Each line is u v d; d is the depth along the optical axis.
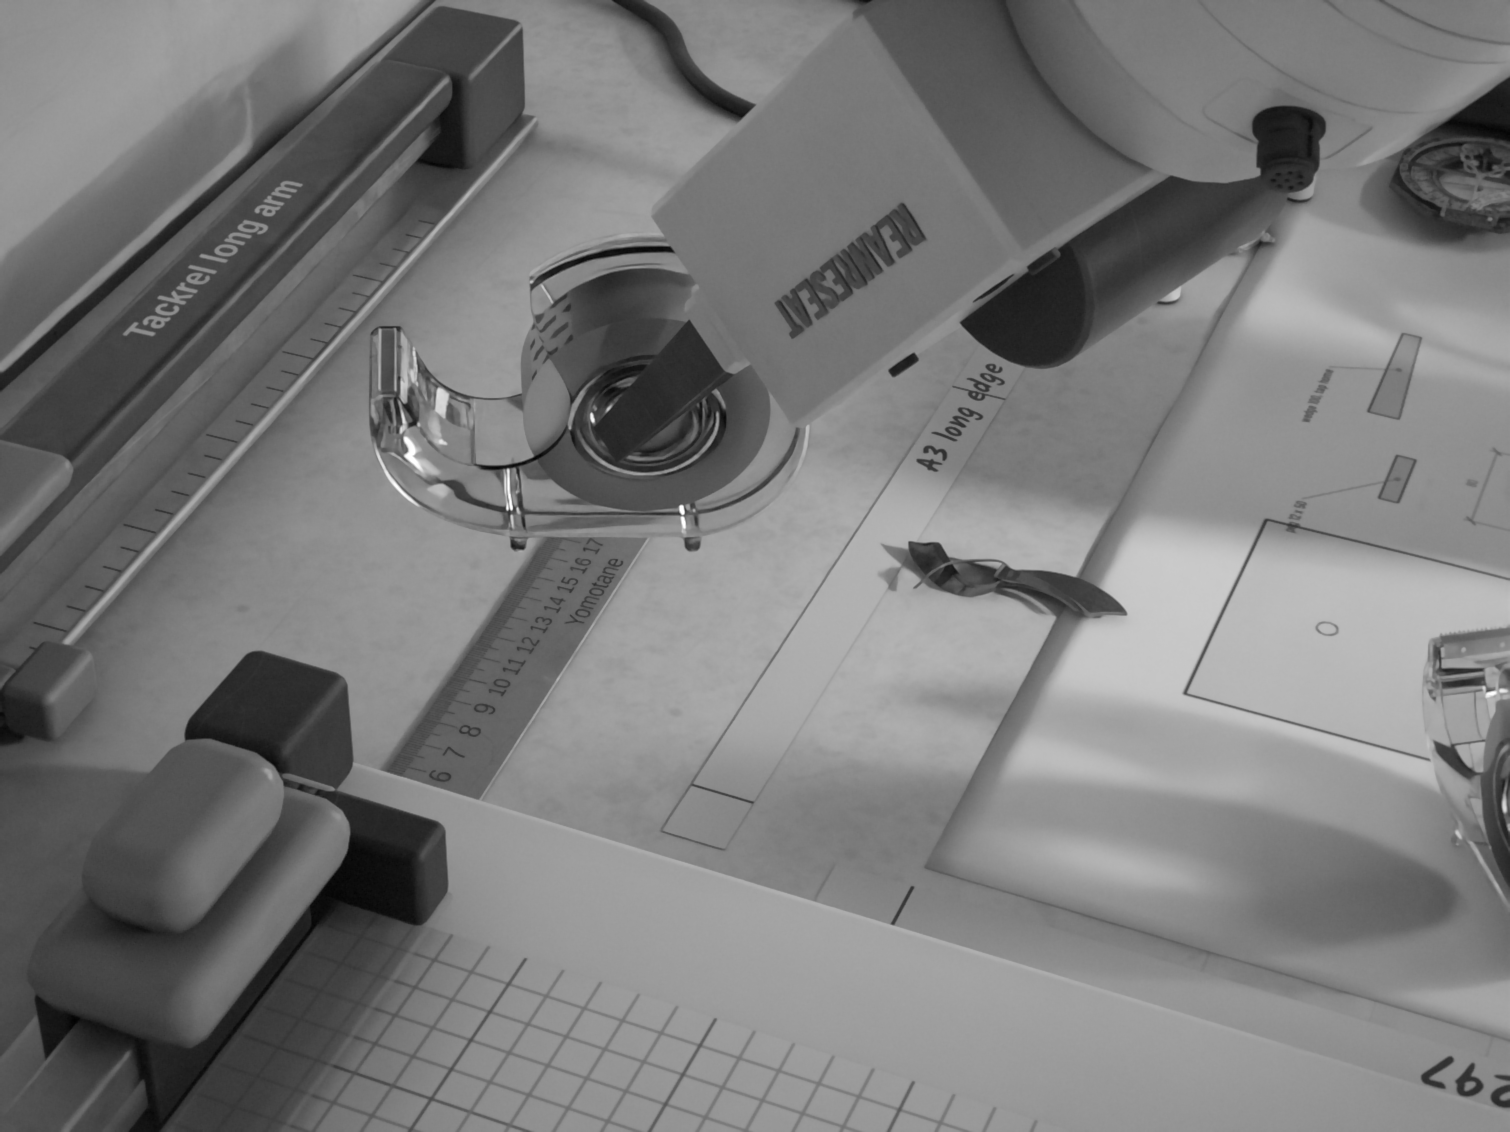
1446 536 0.899
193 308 0.894
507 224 1.033
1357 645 0.856
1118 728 0.826
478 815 0.764
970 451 0.930
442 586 0.870
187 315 0.891
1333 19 0.442
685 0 1.170
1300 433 0.941
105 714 0.821
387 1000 0.709
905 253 0.501
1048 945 0.757
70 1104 0.641
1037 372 0.966
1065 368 0.969
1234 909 0.769
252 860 0.674
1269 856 0.786
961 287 0.496
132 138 0.995
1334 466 0.927
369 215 1.022
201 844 0.649
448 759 0.808
